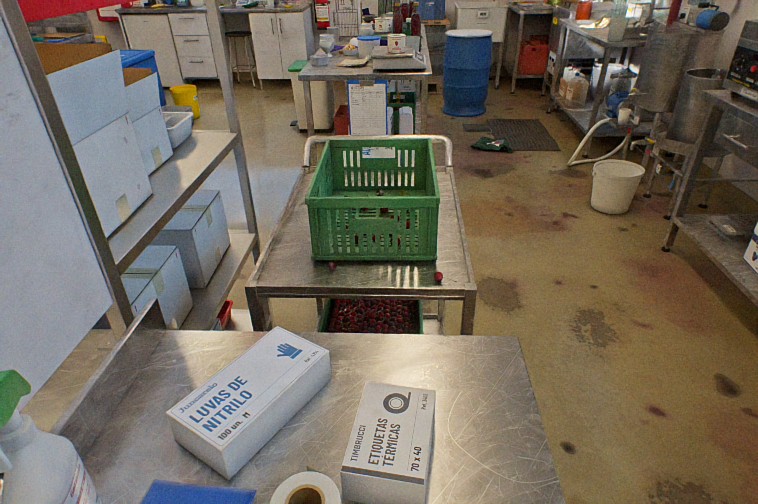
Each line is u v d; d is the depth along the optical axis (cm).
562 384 198.3
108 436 77.8
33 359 71.7
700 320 230.0
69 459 59.3
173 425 73.6
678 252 279.5
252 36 586.4
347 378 86.6
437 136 164.8
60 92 93.0
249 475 71.3
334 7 620.8
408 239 124.8
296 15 572.0
